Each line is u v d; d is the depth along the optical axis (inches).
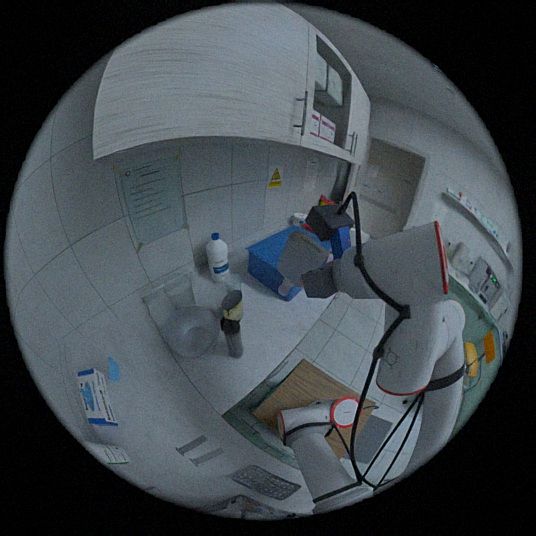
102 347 15.31
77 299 12.96
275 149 30.97
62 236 8.92
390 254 5.34
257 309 26.94
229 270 34.01
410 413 22.90
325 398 18.46
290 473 6.23
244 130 11.18
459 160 23.95
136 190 16.12
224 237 33.75
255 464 7.64
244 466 7.25
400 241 5.04
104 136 4.01
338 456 9.28
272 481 5.10
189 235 26.97
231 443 10.05
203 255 31.67
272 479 5.42
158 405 12.05
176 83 4.90
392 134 49.50
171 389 14.53
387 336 4.71
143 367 15.76
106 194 12.88
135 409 10.11
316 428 9.80
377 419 27.08
